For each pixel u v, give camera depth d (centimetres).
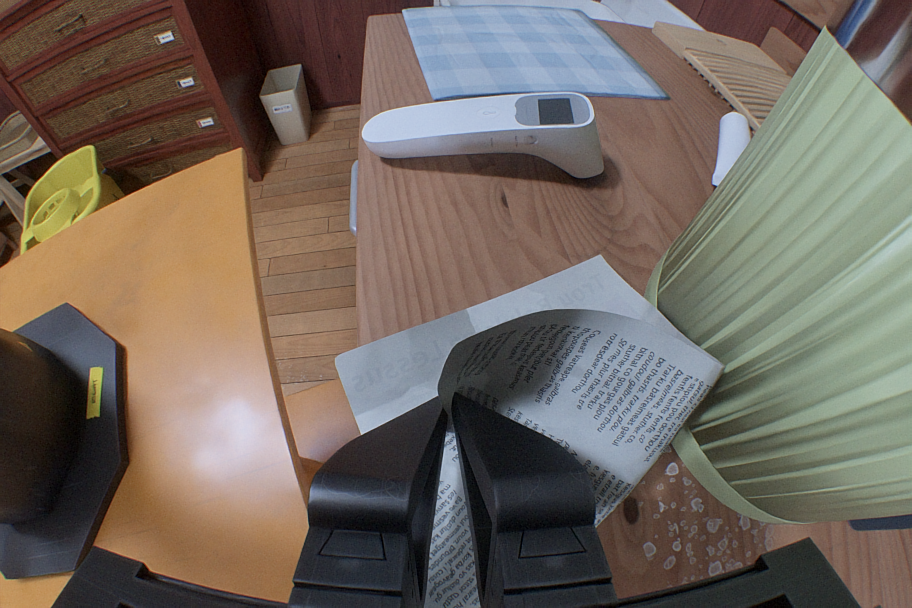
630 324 10.5
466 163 22.9
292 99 127.6
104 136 99.2
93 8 61.1
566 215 21.2
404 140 20.2
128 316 22.4
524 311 18.2
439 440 11.4
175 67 87.7
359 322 17.9
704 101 29.2
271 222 127.8
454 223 20.6
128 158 111.3
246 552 16.5
